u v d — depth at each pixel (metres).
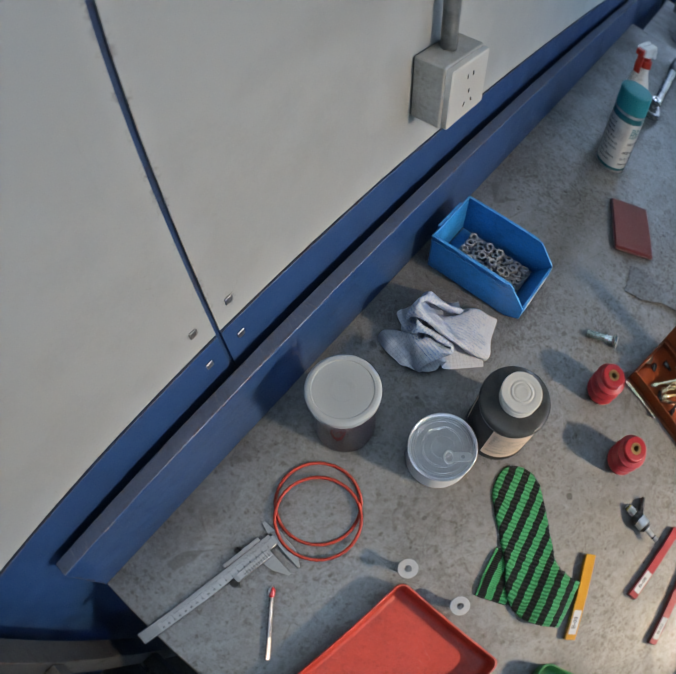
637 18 1.463
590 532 0.620
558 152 0.933
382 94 0.530
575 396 0.710
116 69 0.270
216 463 0.678
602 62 1.112
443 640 0.569
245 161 0.431
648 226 0.836
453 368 0.737
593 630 0.555
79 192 0.309
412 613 0.588
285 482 0.674
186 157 0.373
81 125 0.277
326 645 0.576
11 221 0.274
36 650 0.479
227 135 0.393
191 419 0.590
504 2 0.599
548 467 0.667
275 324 0.661
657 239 0.835
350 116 0.511
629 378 0.715
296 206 0.539
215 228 0.455
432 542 0.632
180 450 0.574
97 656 0.620
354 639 0.576
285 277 0.611
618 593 0.575
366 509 0.655
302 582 0.615
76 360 0.400
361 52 0.453
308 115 0.457
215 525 0.650
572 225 0.848
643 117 0.774
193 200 0.409
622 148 0.851
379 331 0.767
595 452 0.671
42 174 0.274
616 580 0.584
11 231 0.278
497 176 0.901
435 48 0.530
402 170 0.685
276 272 0.588
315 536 0.641
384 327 0.770
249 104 0.389
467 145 0.772
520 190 0.885
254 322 0.615
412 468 0.649
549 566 0.597
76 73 0.247
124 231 0.367
